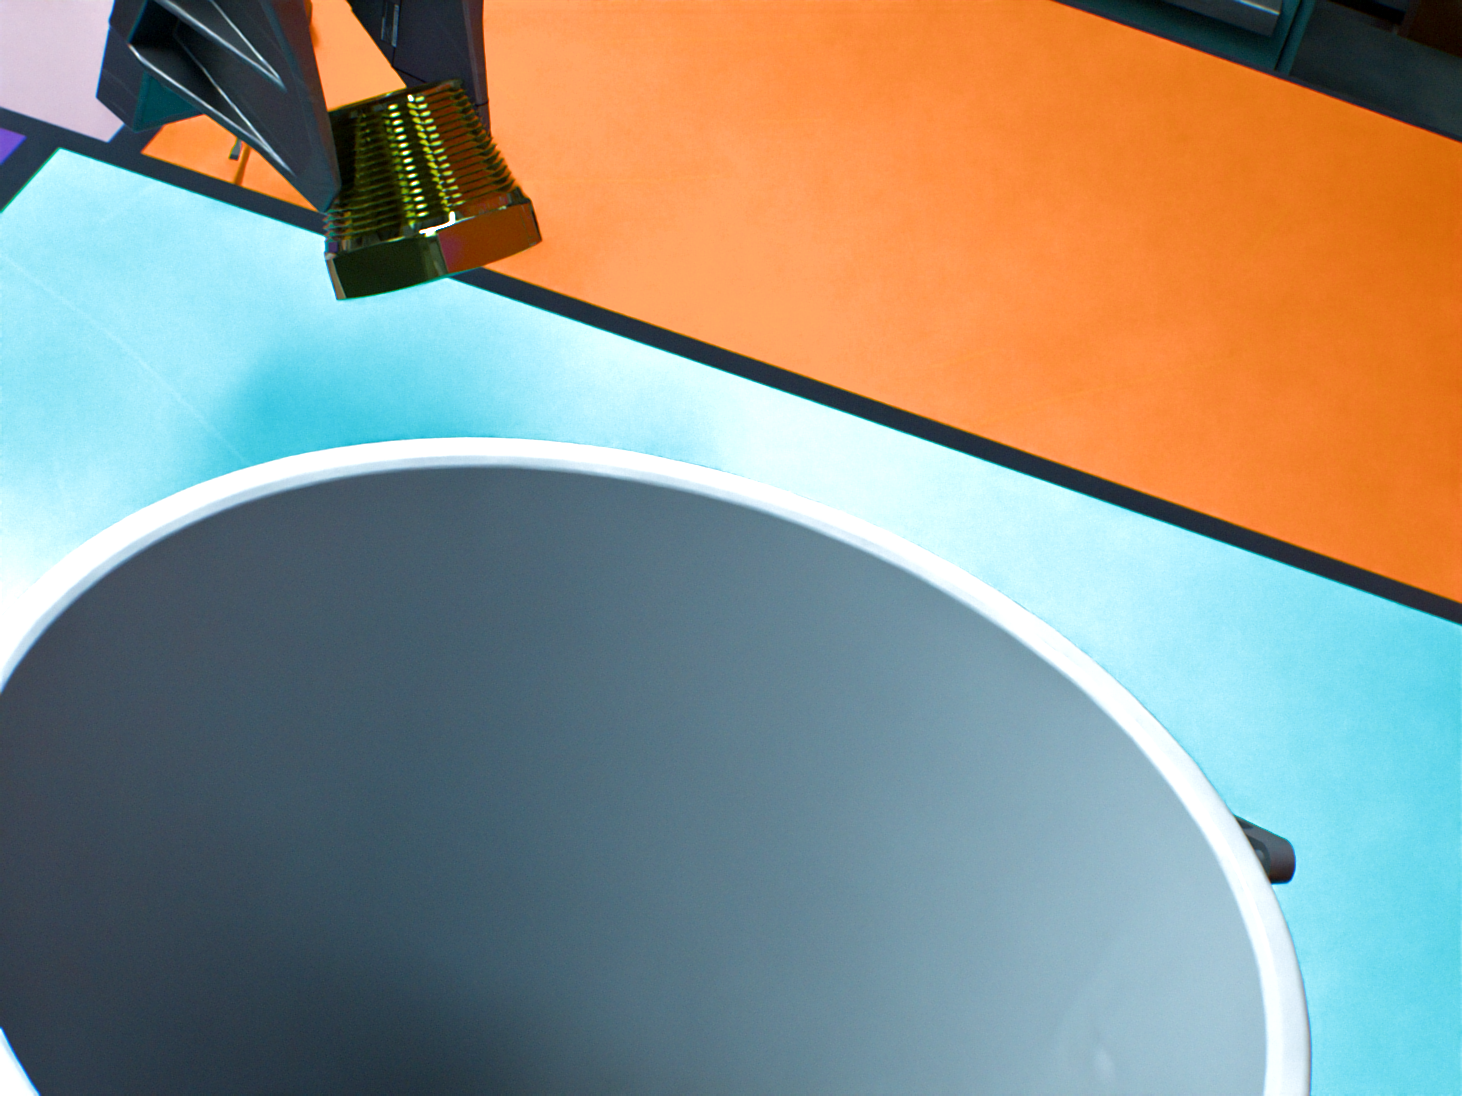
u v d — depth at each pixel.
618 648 0.718
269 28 0.850
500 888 0.756
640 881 0.754
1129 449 1.195
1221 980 0.628
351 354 1.124
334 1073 0.780
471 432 1.103
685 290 1.209
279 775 0.710
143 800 0.678
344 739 0.715
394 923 0.756
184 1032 0.737
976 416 1.187
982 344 1.229
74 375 1.075
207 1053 0.749
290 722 0.702
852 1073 0.748
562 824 0.746
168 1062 0.739
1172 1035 0.644
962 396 1.196
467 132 0.863
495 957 0.769
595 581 0.708
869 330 1.218
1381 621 1.143
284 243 1.171
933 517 1.128
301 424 1.083
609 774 0.738
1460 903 1.024
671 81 1.340
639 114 1.310
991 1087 0.710
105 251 1.139
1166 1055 0.645
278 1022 0.759
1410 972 0.990
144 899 0.697
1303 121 1.456
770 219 1.267
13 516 1.007
